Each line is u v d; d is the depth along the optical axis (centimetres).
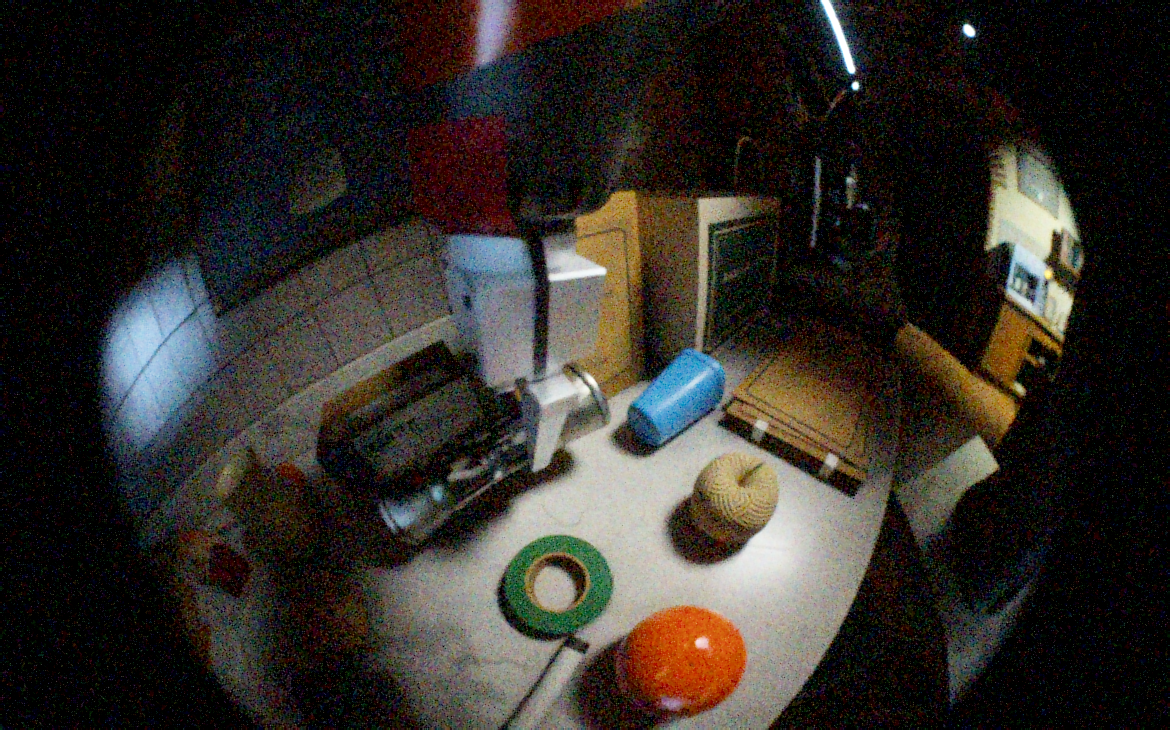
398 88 21.7
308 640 6.7
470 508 24.3
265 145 12.5
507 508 24.3
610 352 32.2
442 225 10.1
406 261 35.3
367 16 10.8
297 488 18.6
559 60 5.7
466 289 11.3
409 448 28.2
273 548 11.9
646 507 23.2
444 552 20.2
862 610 33.1
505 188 8.1
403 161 27.9
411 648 12.0
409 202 31.1
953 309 204.1
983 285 89.2
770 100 44.0
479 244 10.9
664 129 55.4
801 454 22.7
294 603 8.7
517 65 5.5
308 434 30.3
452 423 31.2
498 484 26.6
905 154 275.0
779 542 17.6
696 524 19.5
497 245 10.9
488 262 11.3
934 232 233.9
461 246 11.2
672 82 50.2
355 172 24.2
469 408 32.2
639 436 29.3
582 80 6.5
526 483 26.6
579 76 6.3
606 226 25.4
